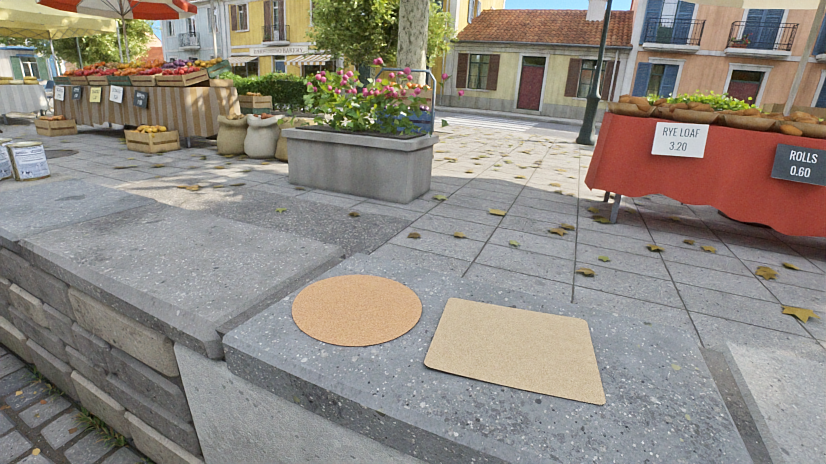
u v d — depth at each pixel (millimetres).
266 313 546
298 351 473
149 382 660
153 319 557
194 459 692
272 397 495
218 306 559
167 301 559
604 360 485
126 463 783
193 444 672
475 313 576
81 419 869
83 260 662
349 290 618
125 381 714
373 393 415
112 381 752
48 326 851
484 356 481
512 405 408
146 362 634
